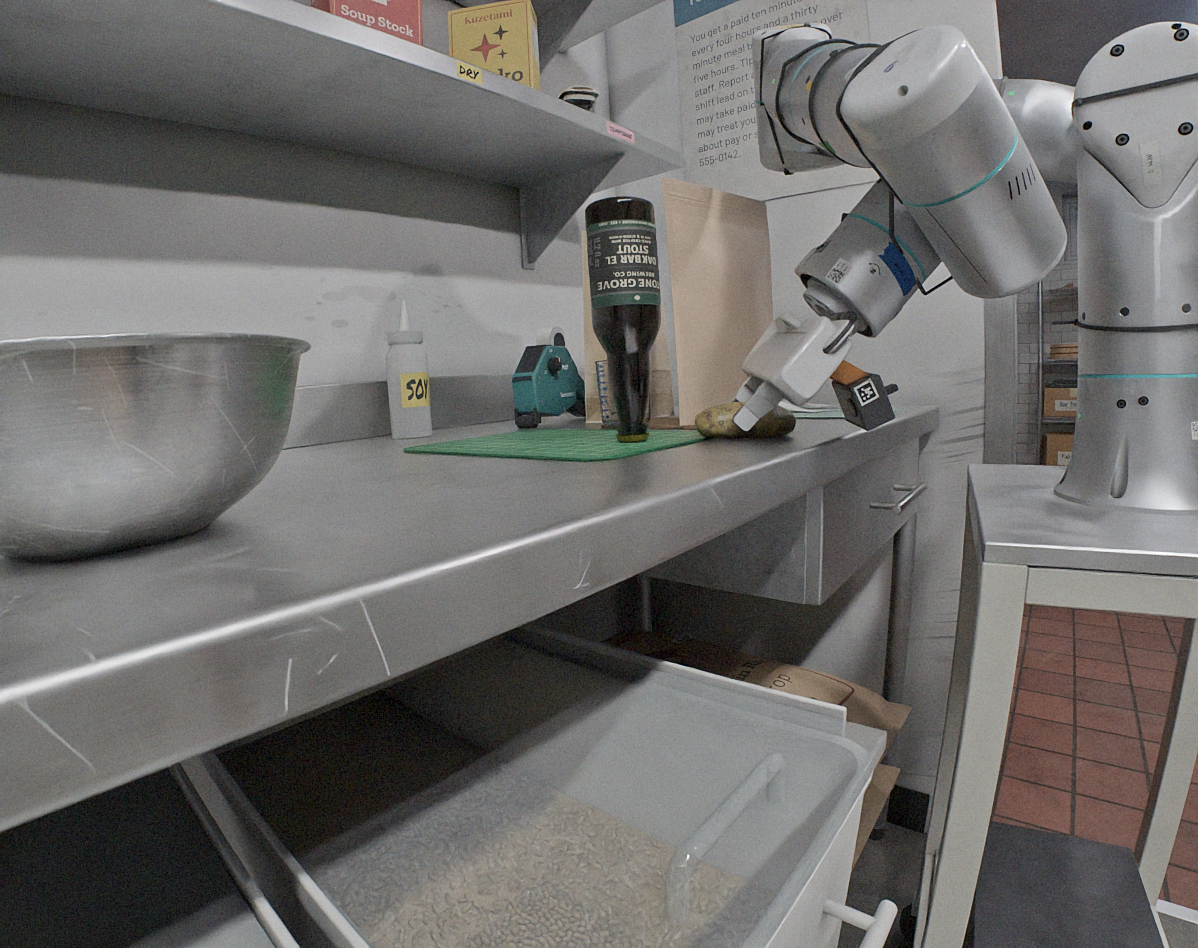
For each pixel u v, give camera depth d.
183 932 0.250
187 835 0.322
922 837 1.087
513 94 0.760
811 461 0.496
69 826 0.319
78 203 0.610
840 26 0.975
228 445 0.255
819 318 0.488
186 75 0.579
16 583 0.205
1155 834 0.641
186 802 0.354
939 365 0.986
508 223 1.145
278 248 0.814
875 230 0.494
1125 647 1.718
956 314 0.952
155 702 0.147
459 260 1.066
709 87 1.174
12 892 0.262
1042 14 1.916
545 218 1.139
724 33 1.127
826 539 0.603
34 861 0.287
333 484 0.441
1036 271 0.417
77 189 0.607
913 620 1.078
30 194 0.570
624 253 0.527
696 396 0.722
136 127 0.647
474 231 1.085
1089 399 0.489
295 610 0.181
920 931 0.684
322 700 0.188
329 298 0.884
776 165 0.733
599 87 1.320
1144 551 0.349
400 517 0.307
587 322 0.913
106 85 0.564
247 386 0.258
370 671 0.201
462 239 1.066
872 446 0.643
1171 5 1.771
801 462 0.479
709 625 1.399
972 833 0.435
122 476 0.215
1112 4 1.808
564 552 0.273
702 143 1.211
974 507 0.553
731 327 0.727
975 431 0.961
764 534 0.636
